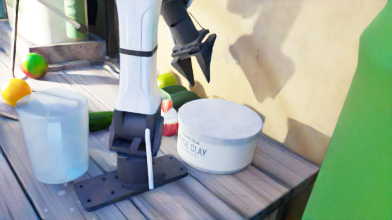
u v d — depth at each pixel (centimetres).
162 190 55.8
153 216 50.1
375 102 17.6
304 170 66.2
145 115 50.7
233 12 77.5
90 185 53.4
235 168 61.8
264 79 75.6
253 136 59.7
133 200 53.0
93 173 57.8
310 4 62.5
